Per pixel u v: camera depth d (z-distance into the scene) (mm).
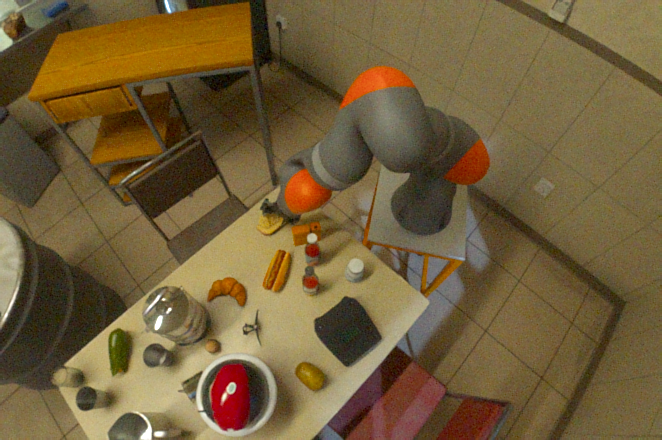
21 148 1960
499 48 1493
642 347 1391
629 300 1780
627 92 1193
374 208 1335
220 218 1630
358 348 1054
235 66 1450
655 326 1402
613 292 1842
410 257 2051
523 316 1874
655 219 1400
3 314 977
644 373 1256
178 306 932
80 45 1510
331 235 1285
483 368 1734
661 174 1268
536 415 1606
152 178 1319
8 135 1844
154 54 1454
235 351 1072
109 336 1010
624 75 1163
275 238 1274
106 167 2344
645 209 1414
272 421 972
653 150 1241
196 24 1571
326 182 826
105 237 2071
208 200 2221
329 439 1564
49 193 2227
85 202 2196
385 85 630
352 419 1218
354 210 2204
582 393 1578
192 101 2678
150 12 2466
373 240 1269
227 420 769
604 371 1542
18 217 2124
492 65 1576
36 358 1163
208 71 1444
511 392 1669
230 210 1653
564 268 2022
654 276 1565
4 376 1096
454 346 1794
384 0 1764
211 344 1049
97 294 1579
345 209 2207
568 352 1766
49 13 1758
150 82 1428
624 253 1639
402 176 1413
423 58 1844
